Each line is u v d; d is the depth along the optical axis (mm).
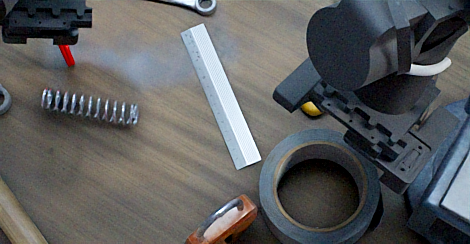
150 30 983
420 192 900
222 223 844
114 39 982
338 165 930
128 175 934
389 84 691
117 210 923
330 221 912
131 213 922
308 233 864
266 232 911
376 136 705
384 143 703
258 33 978
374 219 911
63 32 793
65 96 937
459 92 950
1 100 965
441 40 655
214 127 947
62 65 974
